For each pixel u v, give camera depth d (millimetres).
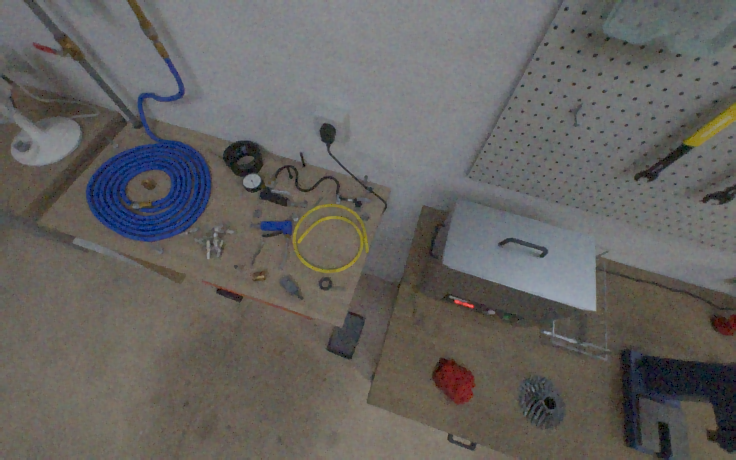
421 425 1495
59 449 1393
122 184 939
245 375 1557
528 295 636
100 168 961
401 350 816
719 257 804
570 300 615
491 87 590
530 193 780
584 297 619
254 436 1446
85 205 918
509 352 826
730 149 529
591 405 779
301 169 1009
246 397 1515
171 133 1051
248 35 658
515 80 564
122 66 880
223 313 1684
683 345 854
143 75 886
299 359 1600
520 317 769
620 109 527
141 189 950
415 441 1466
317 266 866
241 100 849
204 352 1595
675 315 890
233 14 625
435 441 1469
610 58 466
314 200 960
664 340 858
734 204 622
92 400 1481
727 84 448
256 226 897
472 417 756
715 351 851
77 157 1021
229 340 1626
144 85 926
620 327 868
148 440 1422
